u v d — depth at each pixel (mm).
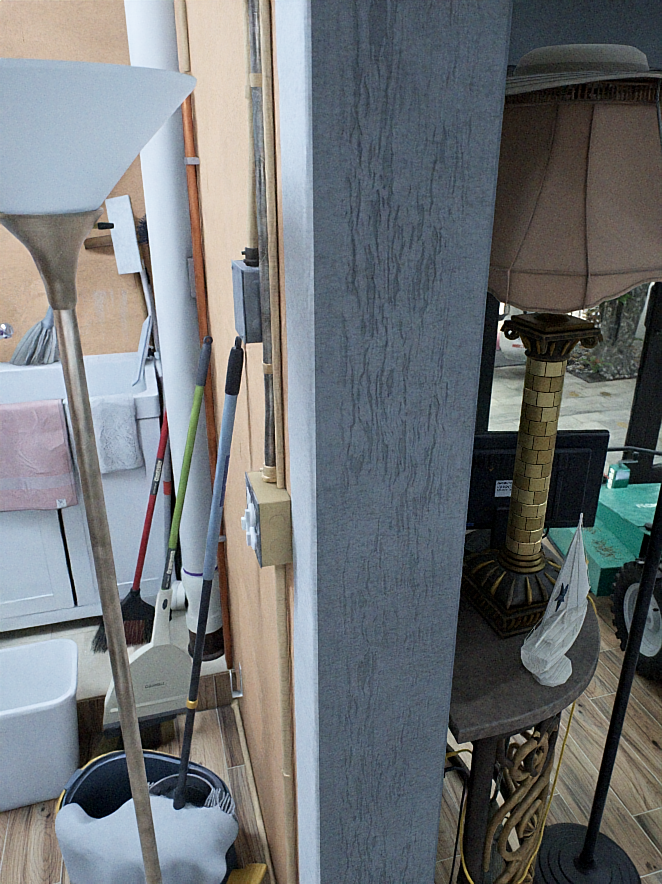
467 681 1183
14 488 2138
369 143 693
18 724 1779
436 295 777
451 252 762
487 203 752
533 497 1255
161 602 1937
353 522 866
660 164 976
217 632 2257
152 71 597
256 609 1498
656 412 3506
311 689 967
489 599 1319
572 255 890
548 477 1249
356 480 843
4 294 2421
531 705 1131
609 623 2660
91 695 2130
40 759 1858
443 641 988
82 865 1567
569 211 920
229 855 1654
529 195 955
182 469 1847
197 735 2159
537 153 962
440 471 872
